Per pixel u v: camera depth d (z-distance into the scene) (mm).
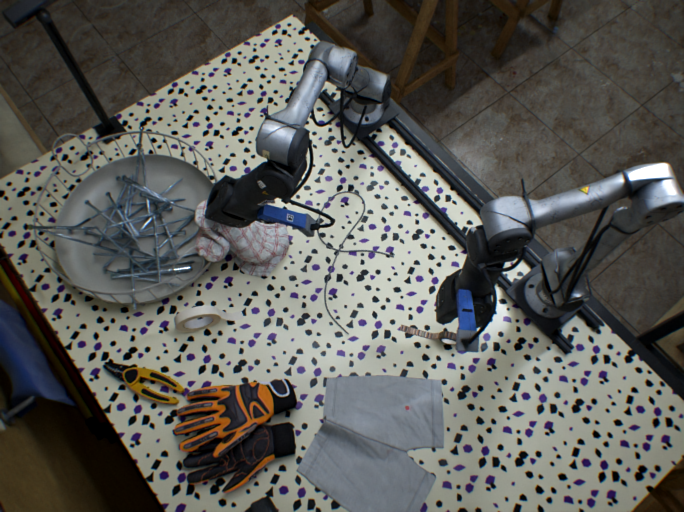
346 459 1150
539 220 847
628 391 1216
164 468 1140
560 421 1189
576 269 976
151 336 1248
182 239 1339
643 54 2729
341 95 1088
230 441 1104
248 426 1127
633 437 1178
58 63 2651
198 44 2711
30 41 2702
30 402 1209
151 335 1249
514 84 2643
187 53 2687
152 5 2807
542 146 2506
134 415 1180
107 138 1304
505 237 842
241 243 1204
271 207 1069
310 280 1307
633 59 2715
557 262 1149
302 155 908
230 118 1486
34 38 2710
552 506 1123
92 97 1338
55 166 1419
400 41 2738
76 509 1221
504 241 848
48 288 1290
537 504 1124
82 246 1328
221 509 1111
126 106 2558
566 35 2770
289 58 1570
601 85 2648
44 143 2472
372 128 1448
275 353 1238
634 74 2678
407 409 1192
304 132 890
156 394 1183
